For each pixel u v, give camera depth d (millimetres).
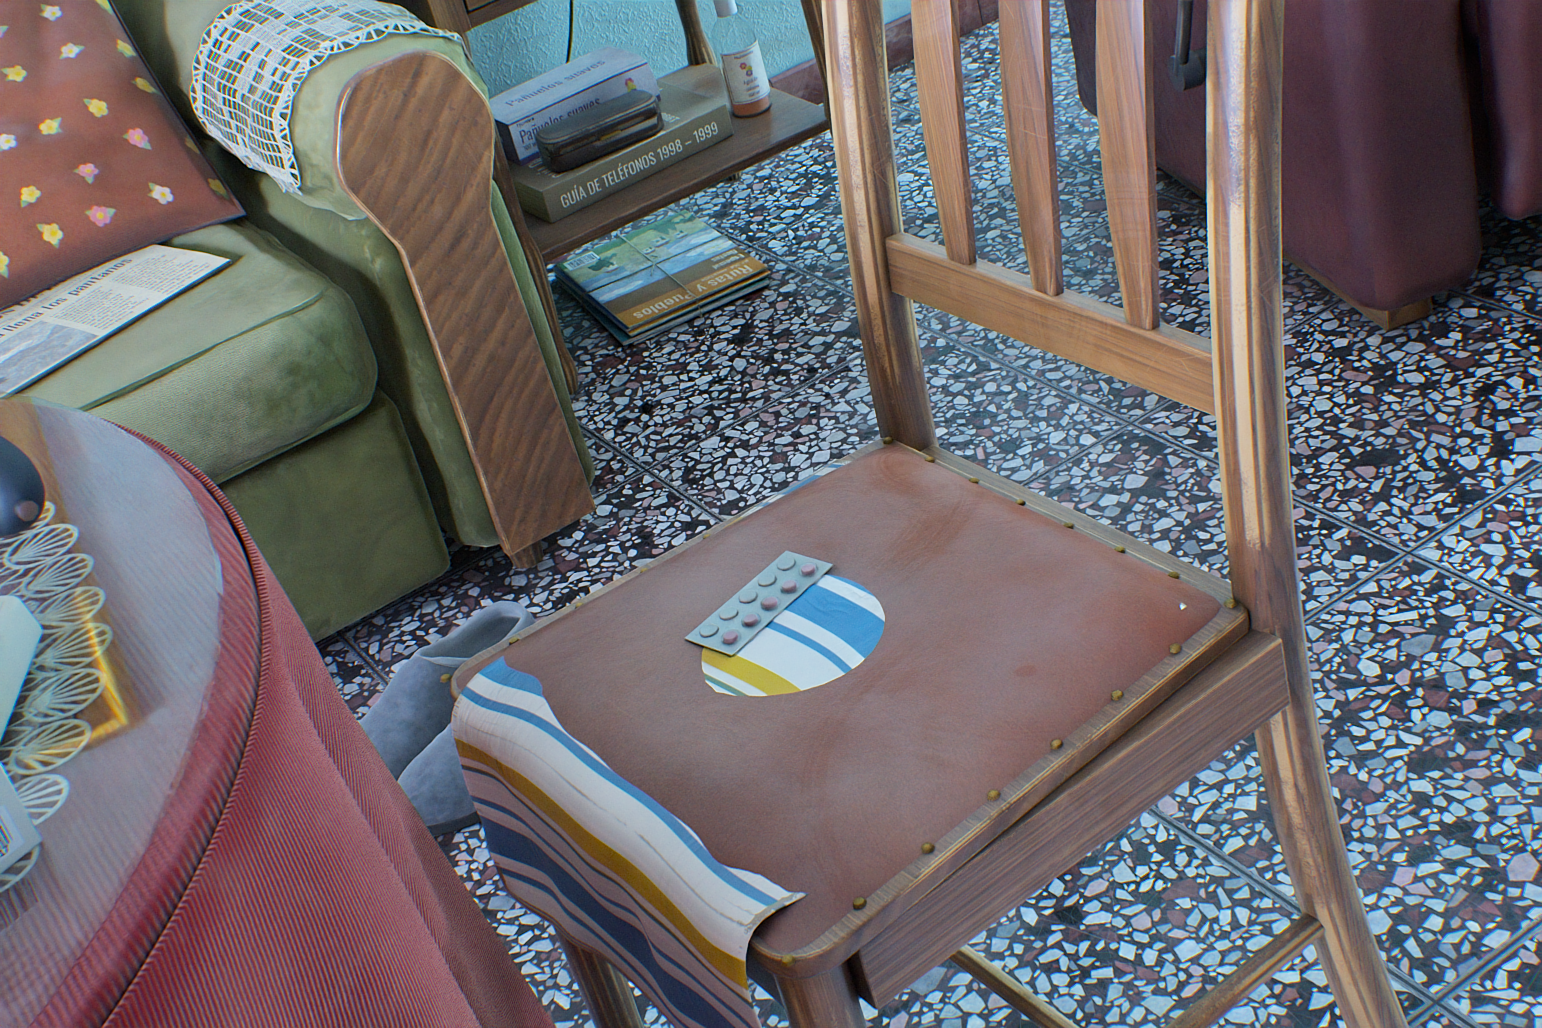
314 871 865
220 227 2231
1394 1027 1479
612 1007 1526
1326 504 2106
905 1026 1651
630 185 2732
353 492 2153
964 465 1503
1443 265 2259
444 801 1973
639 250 2939
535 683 1338
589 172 2691
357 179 2009
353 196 2013
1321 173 2253
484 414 2166
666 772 1227
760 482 2399
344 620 2197
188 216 2215
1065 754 1189
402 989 903
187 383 1985
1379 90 2135
